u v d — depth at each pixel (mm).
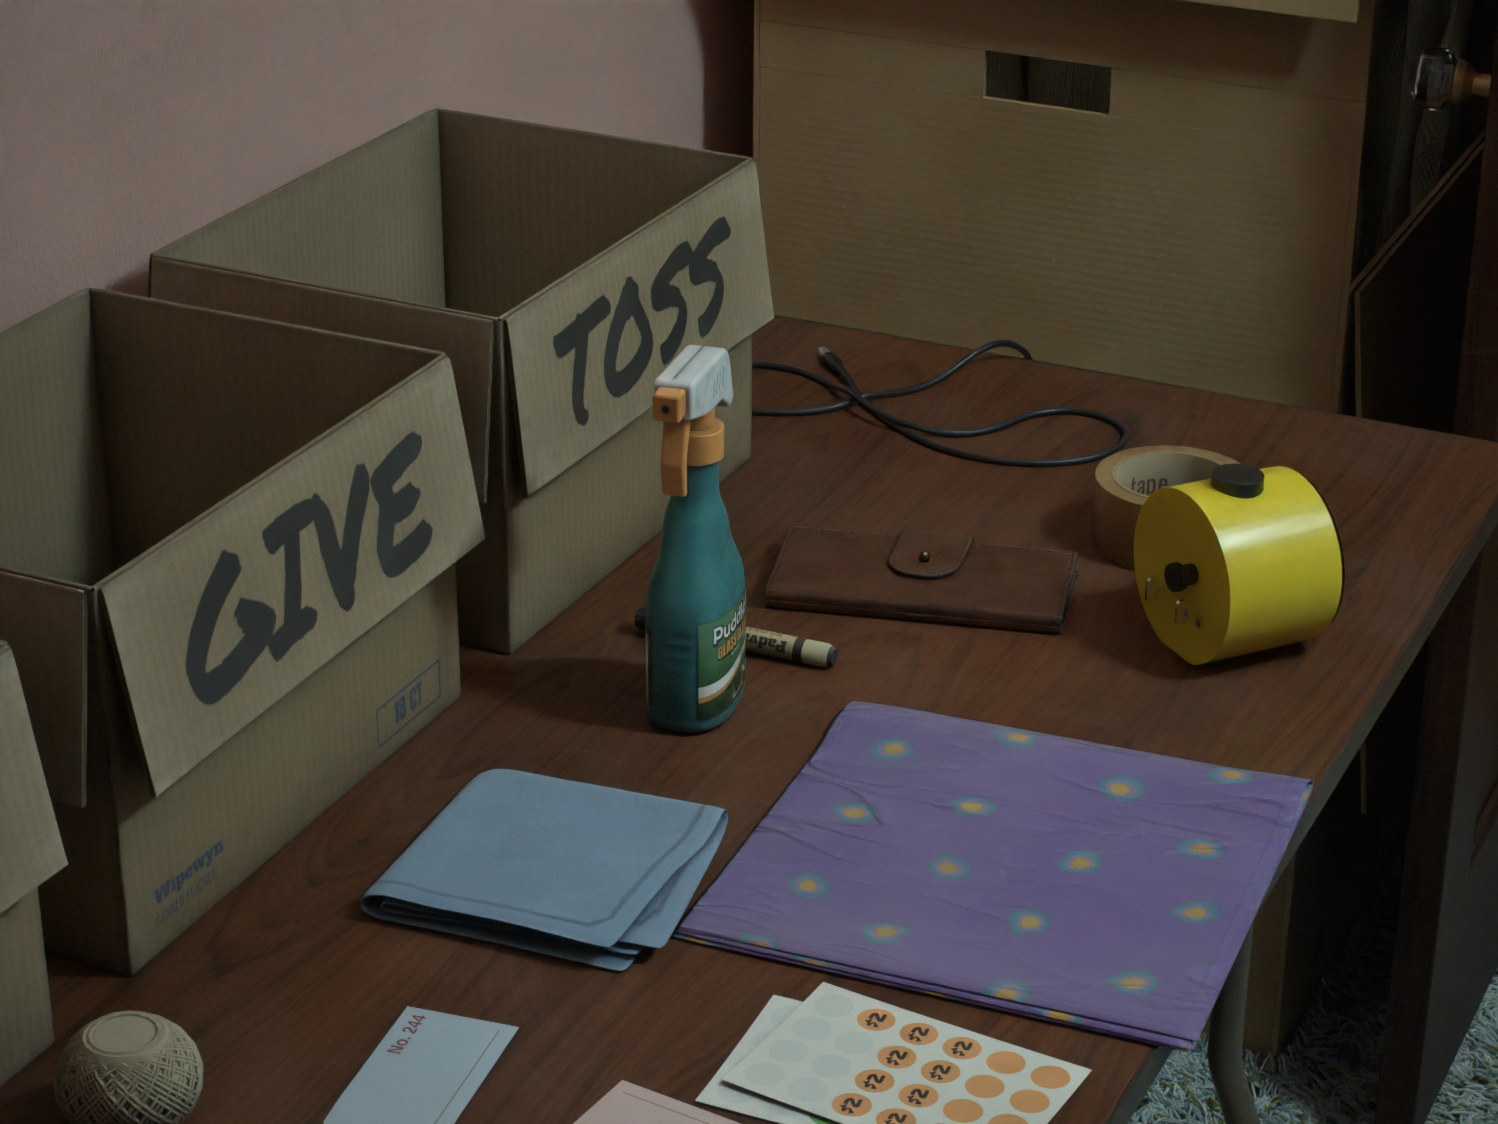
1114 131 2507
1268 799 1720
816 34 2590
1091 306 2578
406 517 1715
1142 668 1888
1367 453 2188
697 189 2103
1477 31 2959
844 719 1809
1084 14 2479
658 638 1785
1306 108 2429
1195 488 1869
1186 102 2470
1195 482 1884
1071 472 2155
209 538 1553
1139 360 2578
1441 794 2501
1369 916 3013
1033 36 2505
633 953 1585
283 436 1826
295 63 2096
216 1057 1510
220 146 2034
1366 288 2496
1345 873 2921
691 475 1764
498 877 1634
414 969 1582
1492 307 2320
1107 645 1916
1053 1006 1545
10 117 1828
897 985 1567
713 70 2698
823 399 2272
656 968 1585
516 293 2203
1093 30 2481
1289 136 2444
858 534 2021
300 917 1627
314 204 2051
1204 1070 2788
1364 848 2984
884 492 2122
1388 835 3086
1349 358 2521
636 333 1946
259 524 1591
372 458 1683
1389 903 3055
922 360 2342
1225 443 2202
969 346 2643
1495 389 2345
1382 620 1949
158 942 1589
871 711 1817
